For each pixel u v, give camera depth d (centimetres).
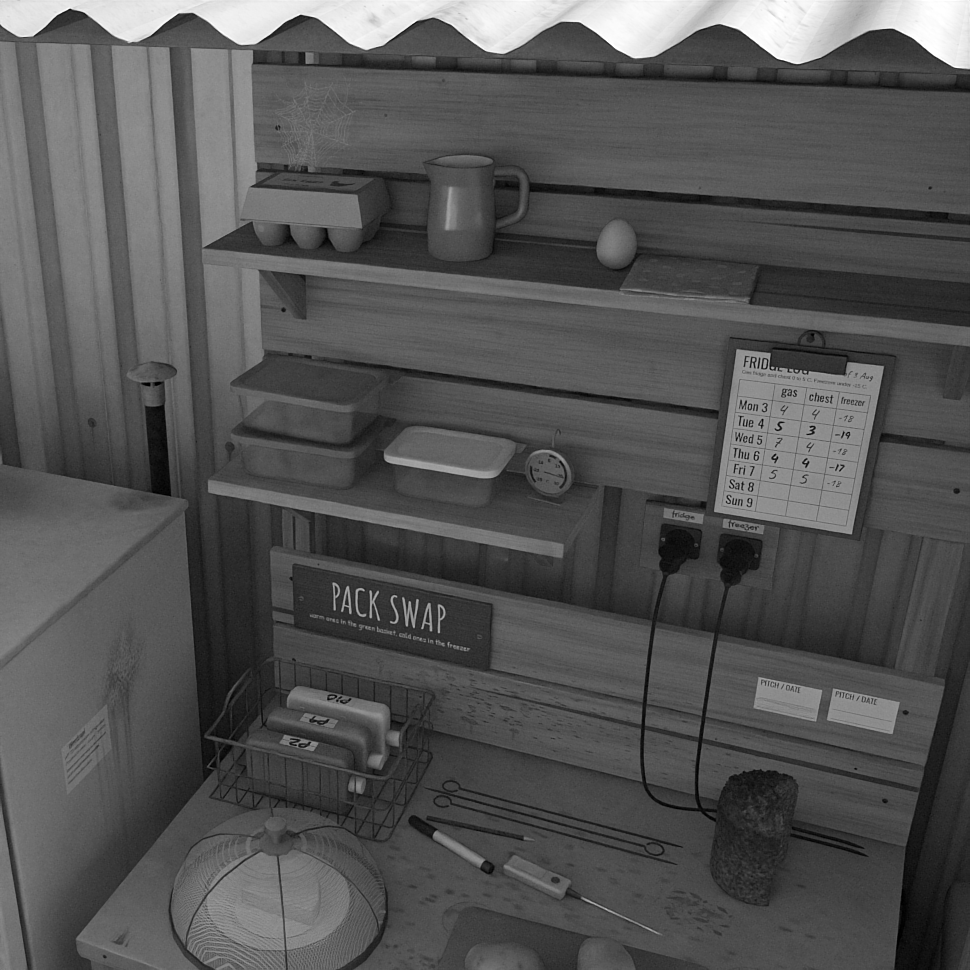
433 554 195.8
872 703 163.9
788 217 143.8
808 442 152.0
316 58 170.5
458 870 171.0
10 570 173.4
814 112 138.2
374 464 174.8
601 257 145.3
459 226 149.1
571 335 160.3
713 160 144.6
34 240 201.1
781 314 133.9
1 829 162.2
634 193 159.8
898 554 164.5
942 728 173.2
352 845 175.9
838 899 164.3
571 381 162.8
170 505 188.9
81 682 173.2
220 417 203.5
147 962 158.7
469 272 147.6
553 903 165.2
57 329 208.1
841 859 170.5
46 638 163.7
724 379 153.4
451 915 164.0
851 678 163.8
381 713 185.6
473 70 153.0
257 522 206.0
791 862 170.3
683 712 177.9
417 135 157.8
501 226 152.4
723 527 170.9
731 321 151.3
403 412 174.9
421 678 192.8
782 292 137.9
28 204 198.7
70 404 214.4
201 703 228.4
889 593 167.1
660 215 149.6
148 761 194.6
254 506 204.9
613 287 141.2
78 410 215.1
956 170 134.9
